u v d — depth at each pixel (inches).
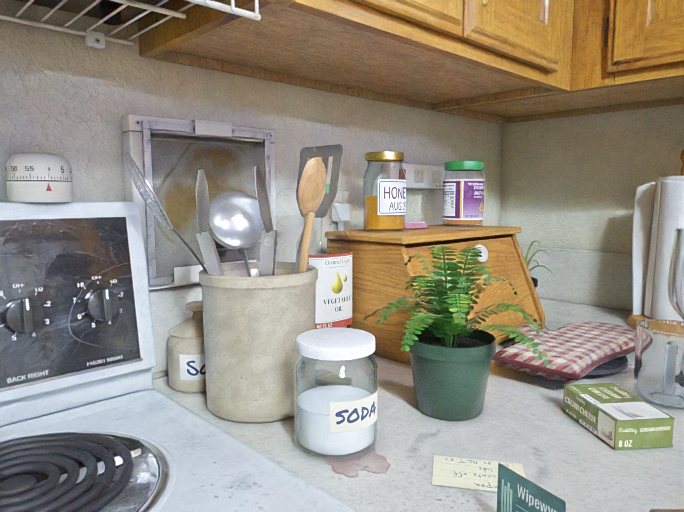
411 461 20.34
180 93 30.34
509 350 29.06
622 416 21.43
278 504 17.17
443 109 45.96
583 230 50.08
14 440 20.57
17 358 22.61
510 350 29.05
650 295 40.76
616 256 47.41
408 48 29.00
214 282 23.22
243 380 23.40
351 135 40.07
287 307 23.48
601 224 48.85
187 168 29.42
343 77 36.02
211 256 23.28
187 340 27.22
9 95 24.55
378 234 33.31
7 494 17.06
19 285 22.84
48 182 23.61
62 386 23.78
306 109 36.84
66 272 24.17
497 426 23.42
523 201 54.27
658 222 39.74
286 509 16.89
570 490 18.31
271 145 33.56
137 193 27.86
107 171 27.88
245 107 33.41
